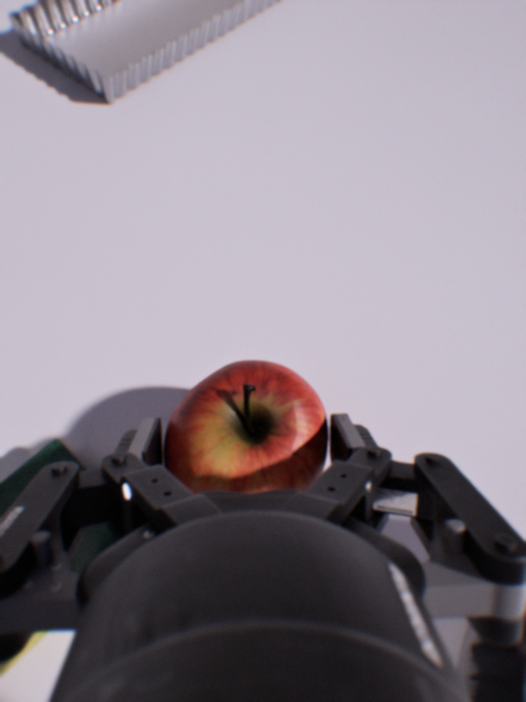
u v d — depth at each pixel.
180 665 0.068
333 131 0.392
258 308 0.310
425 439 0.278
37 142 0.362
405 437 0.278
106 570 0.126
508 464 0.275
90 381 0.279
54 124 0.372
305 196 0.357
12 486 0.227
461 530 0.139
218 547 0.091
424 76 0.435
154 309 0.304
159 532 0.141
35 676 0.214
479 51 0.459
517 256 0.346
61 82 0.395
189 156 0.367
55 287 0.306
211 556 0.089
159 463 0.219
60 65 0.390
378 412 0.284
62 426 0.266
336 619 0.076
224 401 0.212
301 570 0.085
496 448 0.279
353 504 0.149
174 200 0.346
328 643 0.071
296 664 0.067
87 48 0.415
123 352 0.289
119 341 0.292
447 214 0.360
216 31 0.425
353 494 0.148
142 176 0.354
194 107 0.393
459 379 0.298
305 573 0.084
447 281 0.331
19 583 0.130
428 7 0.488
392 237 0.346
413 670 0.073
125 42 0.423
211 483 0.200
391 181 0.371
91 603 0.099
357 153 0.383
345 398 0.286
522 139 0.405
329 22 0.463
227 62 0.423
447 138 0.399
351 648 0.071
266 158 0.372
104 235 0.327
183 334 0.297
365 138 0.391
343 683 0.065
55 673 0.215
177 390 0.280
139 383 0.281
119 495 0.166
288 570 0.084
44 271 0.311
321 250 0.335
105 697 0.069
